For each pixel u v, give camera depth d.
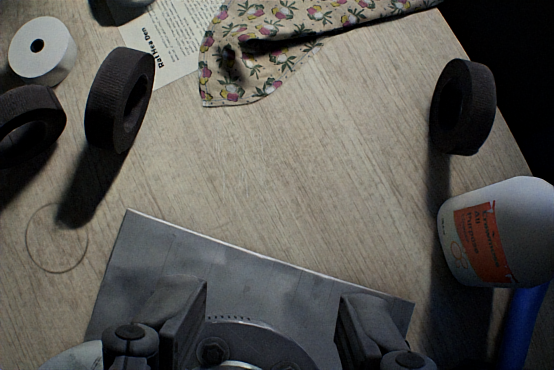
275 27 0.435
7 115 0.314
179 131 0.423
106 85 0.329
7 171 0.391
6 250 0.376
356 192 0.435
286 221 0.420
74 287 0.380
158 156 0.416
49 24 0.394
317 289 0.400
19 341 0.360
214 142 0.426
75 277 0.382
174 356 0.090
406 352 0.090
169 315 0.096
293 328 0.390
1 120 0.312
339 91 0.454
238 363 0.331
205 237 0.395
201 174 0.418
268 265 0.398
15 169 0.392
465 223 0.380
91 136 0.348
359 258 0.423
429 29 0.486
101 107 0.330
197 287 0.117
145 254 0.384
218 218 0.412
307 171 0.433
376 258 0.425
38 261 0.379
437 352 0.415
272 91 0.442
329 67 0.458
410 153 0.452
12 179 0.390
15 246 0.378
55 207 0.392
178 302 0.104
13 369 0.353
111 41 0.431
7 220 0.382
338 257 0.420
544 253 0.292
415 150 0.453
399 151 0.450
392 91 0.463
